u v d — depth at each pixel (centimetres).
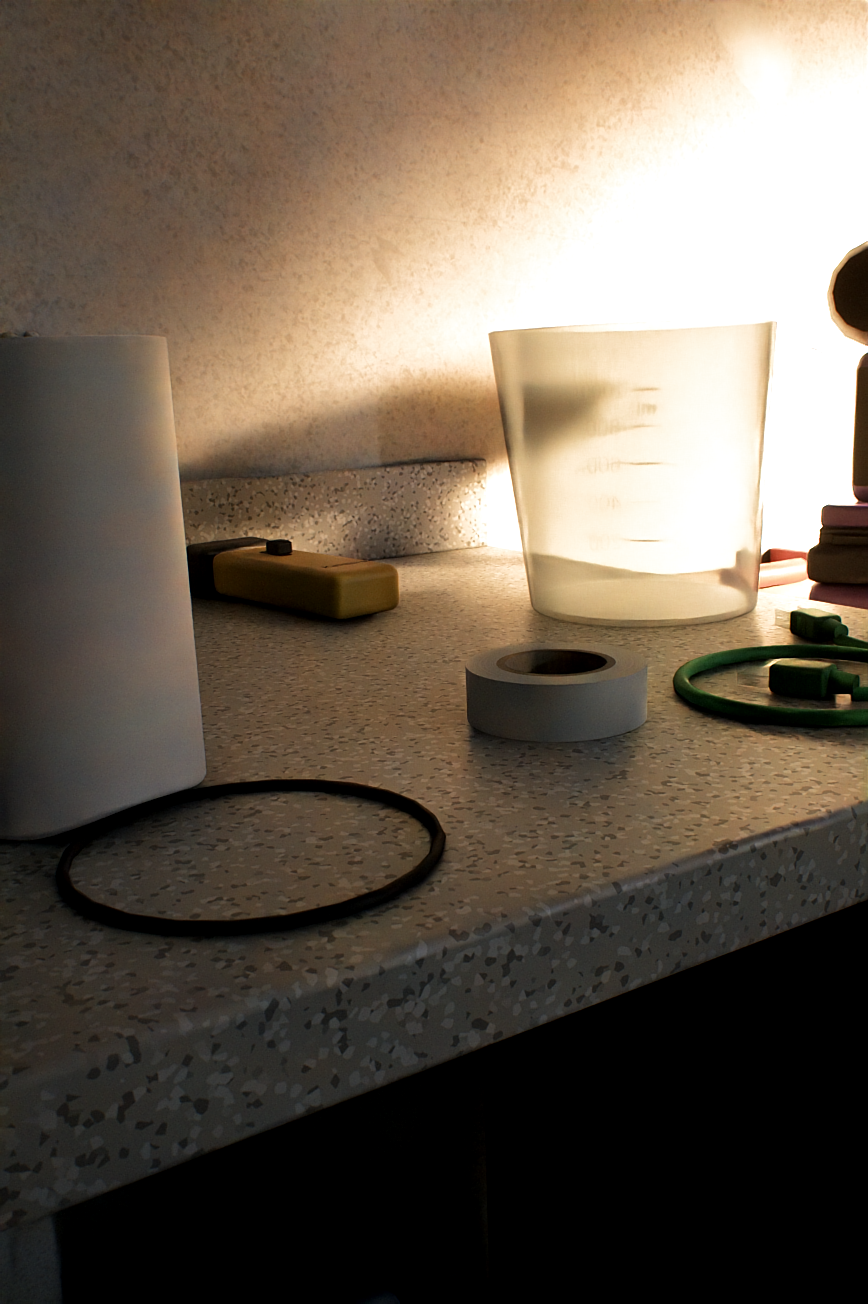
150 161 68.0
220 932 25.8
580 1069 80.5
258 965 24.5
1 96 63.3
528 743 38.6
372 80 74.2
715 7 87.3
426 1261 69.9
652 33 84.9
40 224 65.4
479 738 39.3
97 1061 21.6
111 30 65.6
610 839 30.5
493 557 78.2
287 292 73.7
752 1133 67.0
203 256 70.5
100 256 67.4
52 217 65.7
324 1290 88.9
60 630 30.3
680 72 86.8
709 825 31.1
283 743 39.6
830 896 32.2
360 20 73.1
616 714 38.9
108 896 28.1
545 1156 86.0
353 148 74.4
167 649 32.4
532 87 80.4
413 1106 90.4
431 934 25.6
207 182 69.9
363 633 56.3
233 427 73.4
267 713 43.2
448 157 78.0
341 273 75.4
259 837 31.4
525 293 83.0
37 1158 21.3
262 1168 84.1
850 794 33.0
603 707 38.6
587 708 38.4
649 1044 73.7
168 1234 80.9
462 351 81.1
